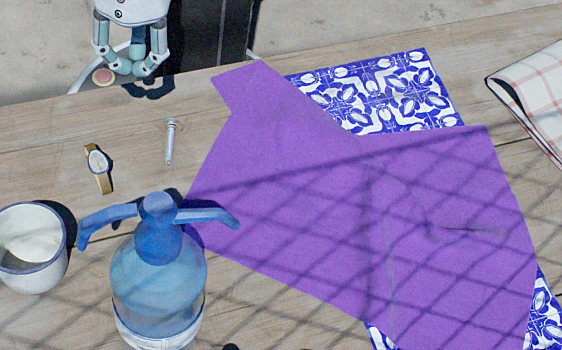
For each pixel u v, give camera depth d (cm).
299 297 95.8
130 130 104.8
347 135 105.6
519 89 112.4
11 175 99.2
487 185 107.0
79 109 105.5
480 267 100.7
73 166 101.0
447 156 108.9
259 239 98.9
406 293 97.5
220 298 94.4
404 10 225.0
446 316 96.6
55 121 104.1
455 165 108.3
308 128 105.2
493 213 105.1
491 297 98.7
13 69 197.7
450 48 119.4
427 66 116.9
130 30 208.7
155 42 78.5
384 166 106.7
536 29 123.8
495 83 116.1
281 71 113.1
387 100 112.7
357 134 109.0
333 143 104.7
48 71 198.7
